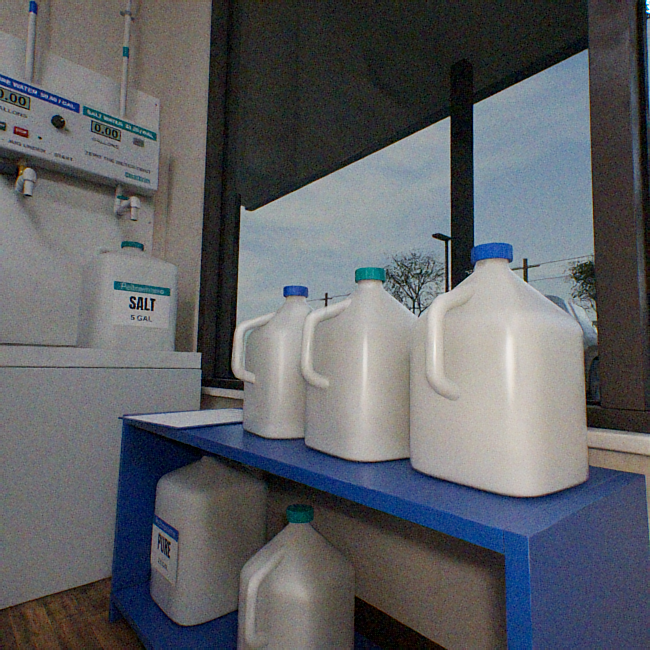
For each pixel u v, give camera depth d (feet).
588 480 1.521
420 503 1.215
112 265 4.183
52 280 4.874
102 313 4.126
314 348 1.839
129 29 5.476
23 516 3.283
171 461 3.353
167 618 2.738
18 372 3.309
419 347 1.571
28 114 4.578
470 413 1.381
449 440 1.436
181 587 2.672
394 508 1.278
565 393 1.397
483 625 2.155
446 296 1.422
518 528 1.042
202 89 5.242
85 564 3.533
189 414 3.116
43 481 3.375
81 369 3.588
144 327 4.332
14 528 3.244
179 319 5.244
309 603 1.993
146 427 2.825
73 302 4.997
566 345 1.423
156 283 4.437
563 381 1.394
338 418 1.775
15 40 4.794
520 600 0.994
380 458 1.705
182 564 2.685
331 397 1.826
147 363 3.940
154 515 3.017
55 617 3.083
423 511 1.203
